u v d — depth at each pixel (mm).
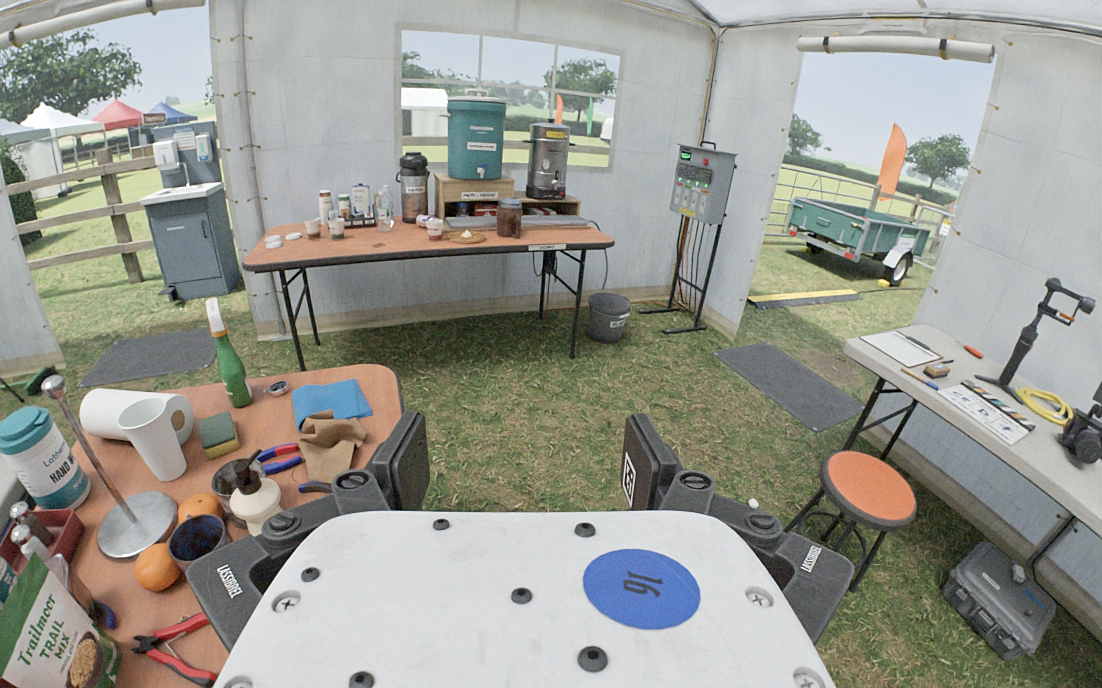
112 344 2190
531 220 2266
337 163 2159
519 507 1565
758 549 101
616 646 55
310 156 2080
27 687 198
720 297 3066
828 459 1241
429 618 59
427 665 50
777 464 1867
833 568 90
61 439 484
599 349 2693
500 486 1648
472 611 61
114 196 2672
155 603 419
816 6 1857
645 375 2467
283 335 2489
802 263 5252
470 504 1554
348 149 2146
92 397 608
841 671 1015
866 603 1229
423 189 2148
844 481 1148
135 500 536
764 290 4070
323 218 2111
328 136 2067
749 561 76
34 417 435
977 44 1156
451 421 1964
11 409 1498
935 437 1715
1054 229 1121
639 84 2578
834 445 2008
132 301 2750
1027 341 1060
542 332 2830
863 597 1251
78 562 424
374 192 2321
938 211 5684
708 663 52
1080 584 1026
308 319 2521
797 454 1935
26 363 1765
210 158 2688
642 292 3466
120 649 350
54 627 257
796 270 4924
